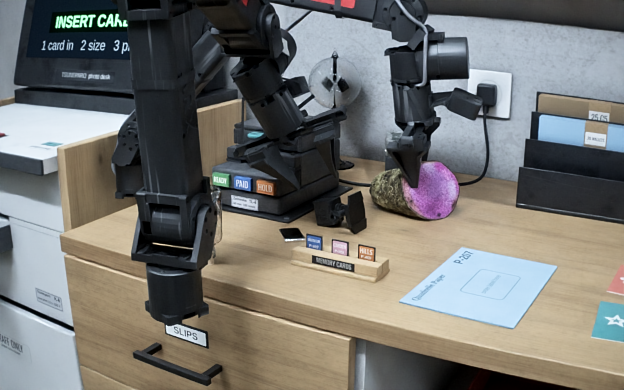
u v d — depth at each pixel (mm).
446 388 1140
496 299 815
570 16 1184
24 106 1609
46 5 1575
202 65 1088
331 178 1217
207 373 884
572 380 672
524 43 1227
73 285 1025
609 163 1094
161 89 688
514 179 1305
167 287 747
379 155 1436
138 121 712
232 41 896
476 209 1146
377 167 1391
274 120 957
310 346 823
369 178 1316
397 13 979
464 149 1342
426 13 1011
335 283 870
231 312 872
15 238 1265
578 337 723
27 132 1316
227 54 924
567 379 675
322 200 1062
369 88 1409
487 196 1214
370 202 1179
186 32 693
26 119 1447
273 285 863
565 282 863
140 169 1176
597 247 978
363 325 784
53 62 1558
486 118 1303
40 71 1581
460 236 1026
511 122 1280
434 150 1374
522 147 1282
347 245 899
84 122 1396
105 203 1222
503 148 1301
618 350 689
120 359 1014
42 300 1269
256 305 854
